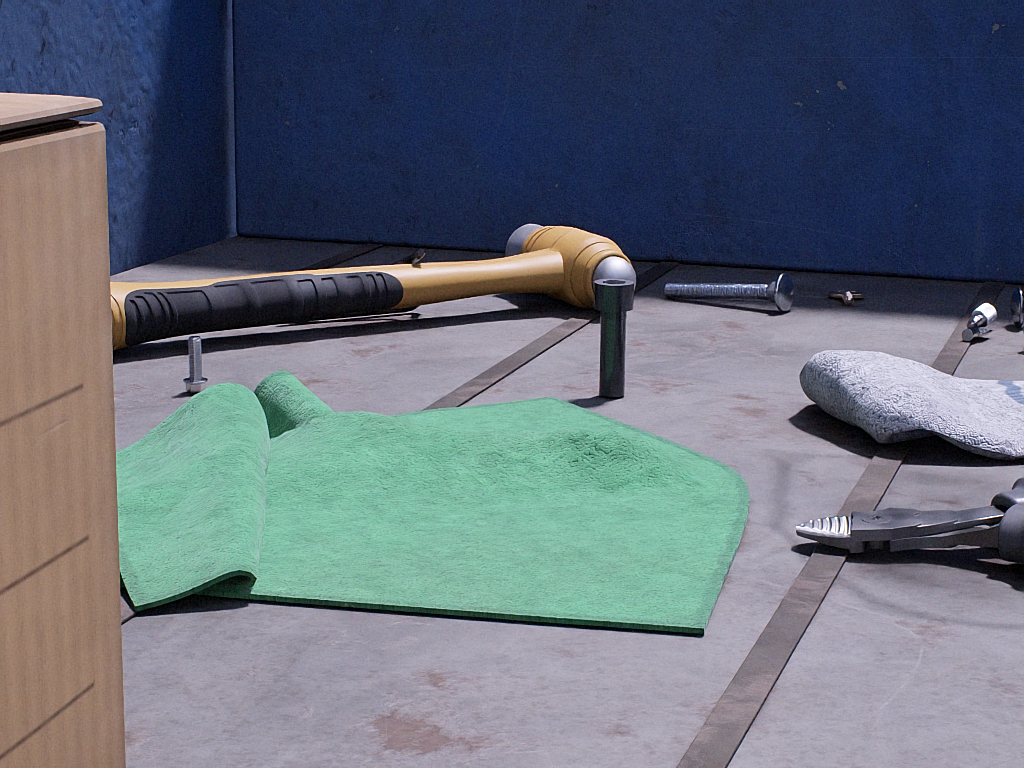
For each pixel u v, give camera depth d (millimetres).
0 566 398
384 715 574
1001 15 1225
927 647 632
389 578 683
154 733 560
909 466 840
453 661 616
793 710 581
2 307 393
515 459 799
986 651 629
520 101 1328
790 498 792
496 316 1143
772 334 1101
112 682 450
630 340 1082
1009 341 1089
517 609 654
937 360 1033
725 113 1288
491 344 1069
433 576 686
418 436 807
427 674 606
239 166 1399
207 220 1388
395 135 1359
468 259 1329
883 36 1249
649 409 932
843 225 1279
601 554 711
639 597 667
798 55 1267
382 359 1030
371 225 1377
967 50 1235
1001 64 1231
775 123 1280
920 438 885
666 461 797
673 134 1301
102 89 1242
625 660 619
